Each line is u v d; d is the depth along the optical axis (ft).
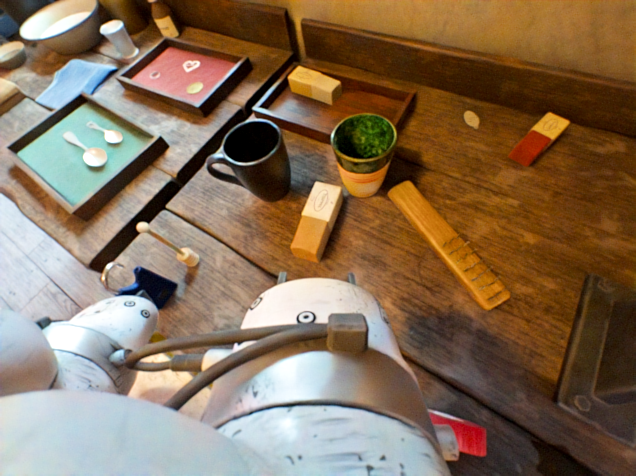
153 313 0.752
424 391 0.974
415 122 1.553
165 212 1.512
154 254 1.386
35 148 1.856
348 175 1.192
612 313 0.951
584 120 1.360
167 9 2.190
